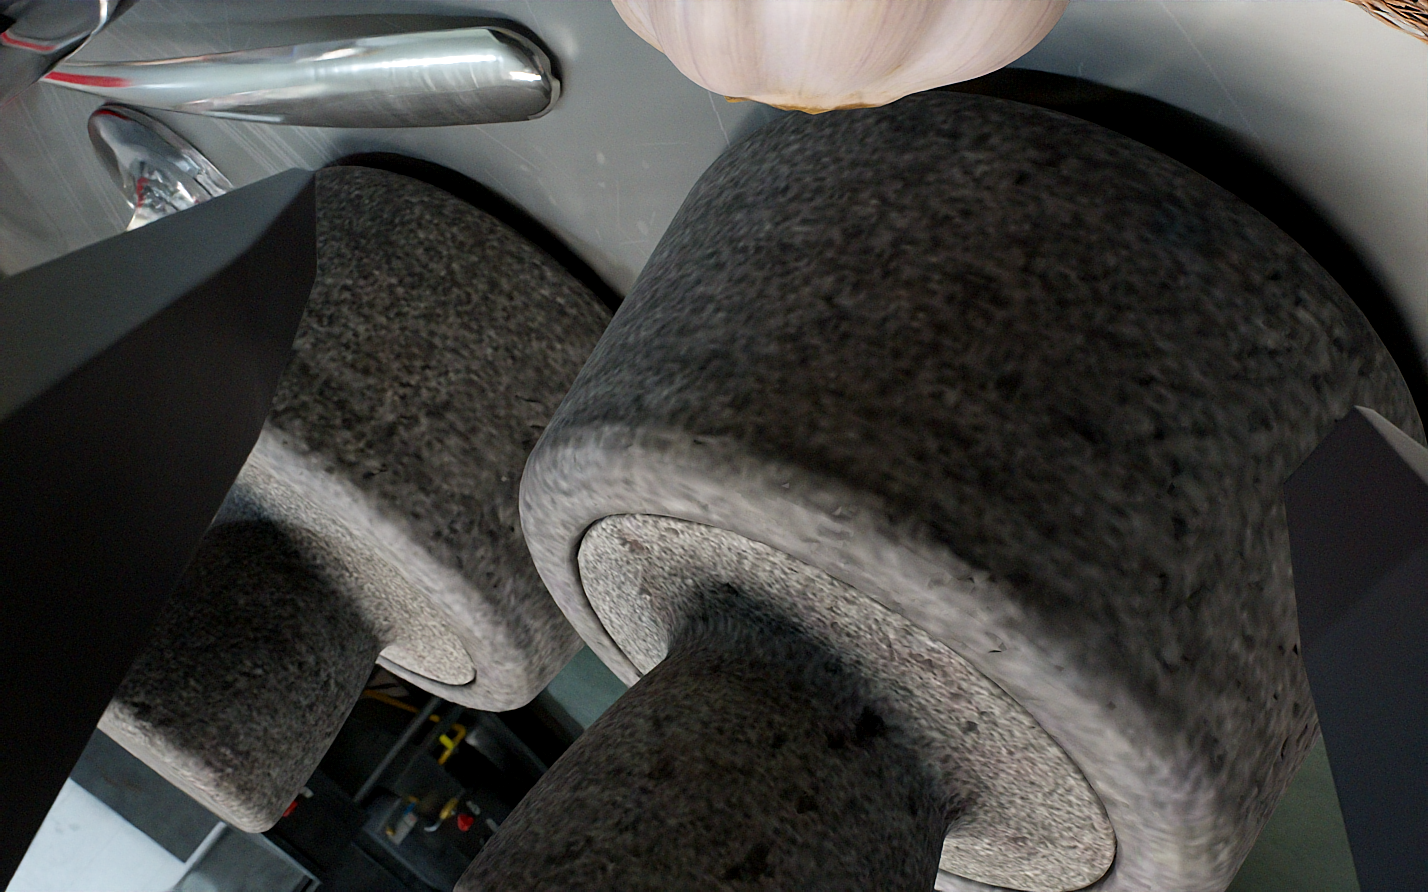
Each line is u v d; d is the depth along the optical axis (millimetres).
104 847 3946
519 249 290
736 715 180
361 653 305
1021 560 155
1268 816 184
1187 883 179
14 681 69
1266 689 169
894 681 178
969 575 155
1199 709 161
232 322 82
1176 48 173
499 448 280
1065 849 192
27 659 70
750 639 189
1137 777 163
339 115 275
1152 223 172
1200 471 164
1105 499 159
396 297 282
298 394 273
